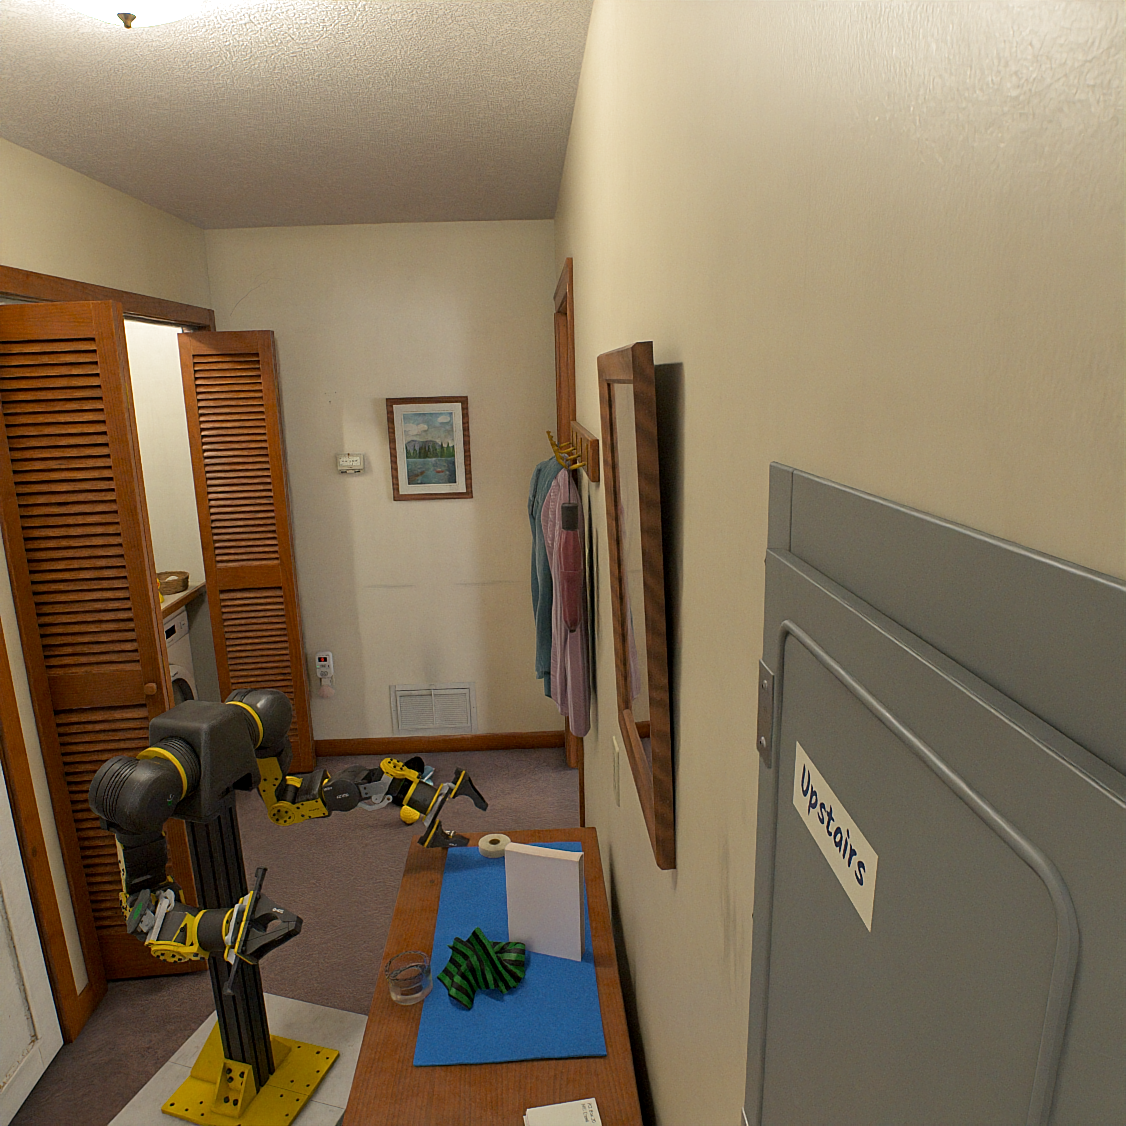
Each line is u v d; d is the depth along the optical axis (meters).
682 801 0.846
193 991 2.440
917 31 0.288
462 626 3.918
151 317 2.955
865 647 0.321
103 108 1.910
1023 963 0.217
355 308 3.578
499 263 3.565
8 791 2.048
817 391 0.411
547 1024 1.225
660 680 0.853
